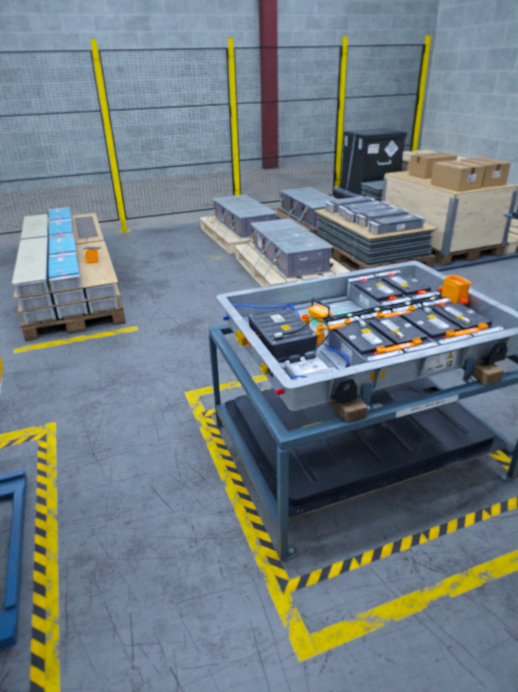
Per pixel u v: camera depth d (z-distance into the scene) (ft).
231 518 7.510
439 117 22.814
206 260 17.815
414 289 8.056
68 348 12.348
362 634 5.920
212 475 8.321
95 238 16.388
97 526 7.450
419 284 8.234
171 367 11.411
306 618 6.112
